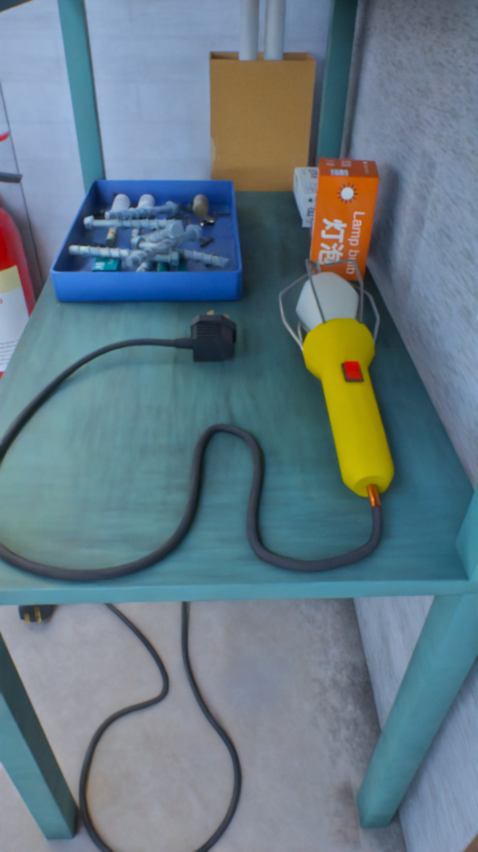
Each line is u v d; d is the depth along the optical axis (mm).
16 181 993
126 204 811
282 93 894
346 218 640
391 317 619
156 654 806
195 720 746
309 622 854
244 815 665
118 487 425
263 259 725
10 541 386
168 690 775
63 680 783
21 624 845
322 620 857
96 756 711
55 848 639
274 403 503
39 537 389
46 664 800
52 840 644
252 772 700
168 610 866
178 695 770
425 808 579
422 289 572
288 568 368
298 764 707
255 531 387
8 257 1044
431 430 478
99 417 486
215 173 964
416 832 607
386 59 678
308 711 756
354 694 774
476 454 458
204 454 453
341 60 784
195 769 702
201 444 452
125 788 685
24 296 1108
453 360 500
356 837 650
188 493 421
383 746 563
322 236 655
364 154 782
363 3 776
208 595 367
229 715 751
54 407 495
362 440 411
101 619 853
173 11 940
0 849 637
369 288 670
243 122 917
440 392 529
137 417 486
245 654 815
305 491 424
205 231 783
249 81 882
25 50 967
